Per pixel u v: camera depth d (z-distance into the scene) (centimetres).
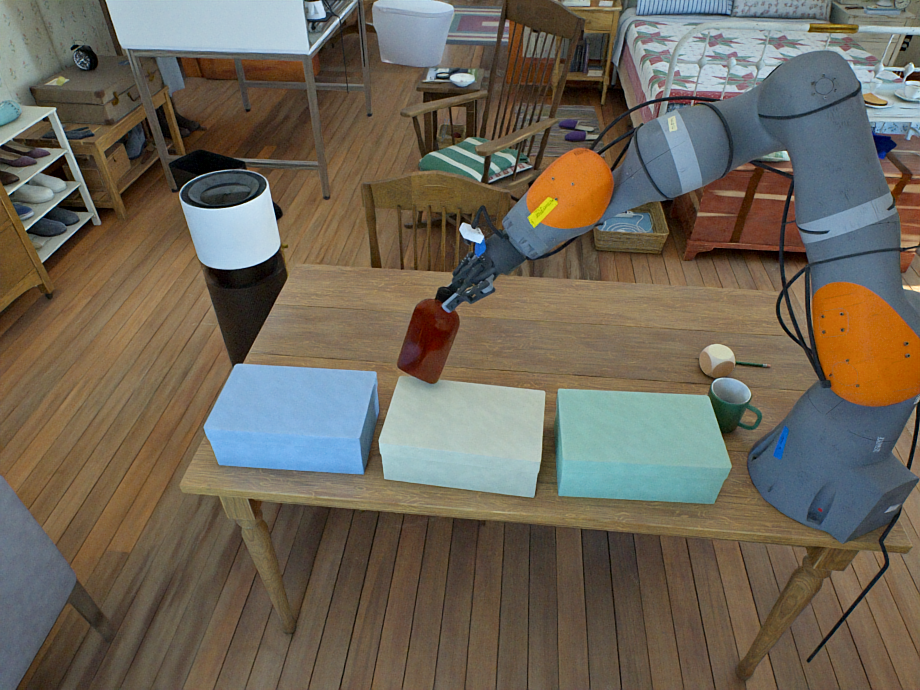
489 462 119.4
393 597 187.9
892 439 110.6
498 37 310.6
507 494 125.3
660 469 117.7
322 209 364.1
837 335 99.4
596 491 123.5
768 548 200.5
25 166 304.7
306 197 374.9
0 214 263.2
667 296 175.4
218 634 179.4
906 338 95.4
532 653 175.7
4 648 135.4
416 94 505.1
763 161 293.9
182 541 201.7
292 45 316.3
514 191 381.4
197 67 526.8
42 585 146.2
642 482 120.9
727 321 167.1
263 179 183.0
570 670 172.3
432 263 322.3
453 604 186.3
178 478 220.3
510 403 128.4
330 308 170.8
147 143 403.6
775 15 445.0
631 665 173.4
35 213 307.4
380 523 207.0
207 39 318.1
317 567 195.1
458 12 695.4
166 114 393.2
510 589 189.9
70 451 229.6
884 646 177.5
